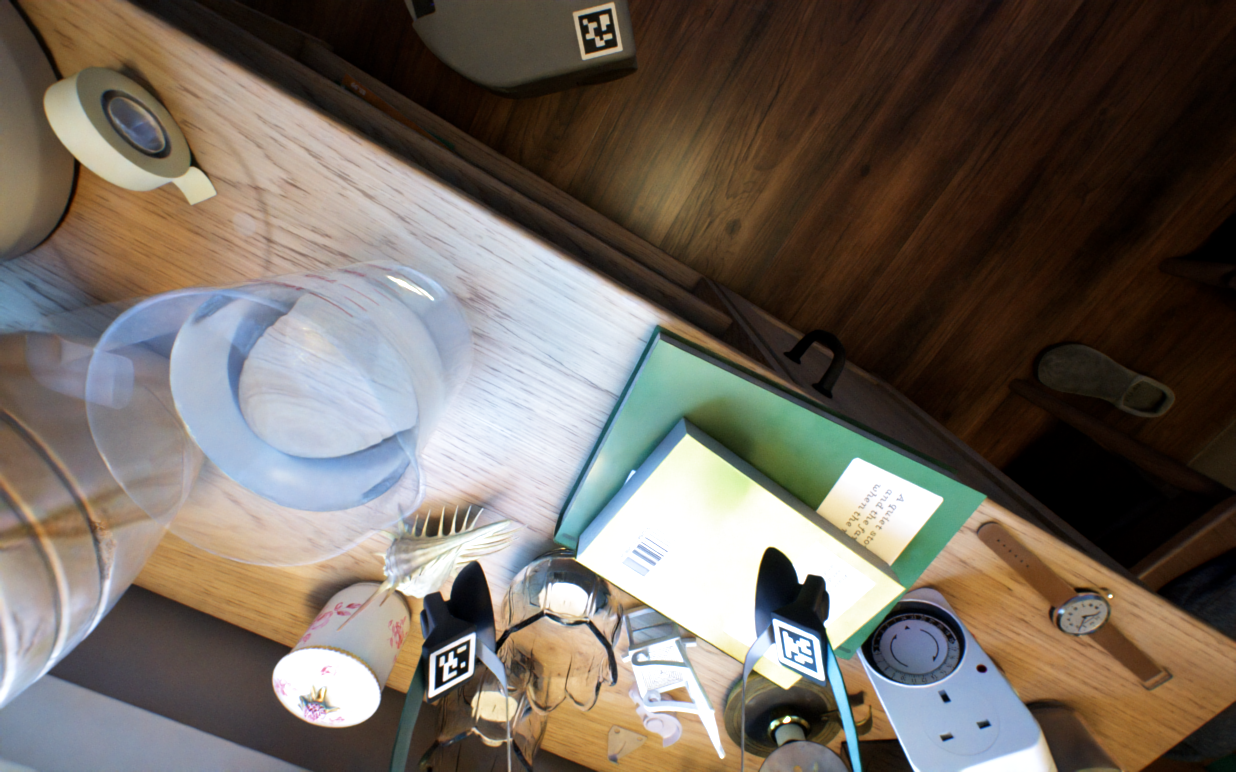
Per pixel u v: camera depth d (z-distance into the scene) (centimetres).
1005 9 88.2
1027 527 38.9
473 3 75.3
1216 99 92.4
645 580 33.7
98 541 24.7
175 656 40.3
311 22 90.2
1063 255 101.9
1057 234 100.6
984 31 89.4
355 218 31.9
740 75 92.1
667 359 31.1
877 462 33.3
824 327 107.5
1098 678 43.8
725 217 100.3
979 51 90.4
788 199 99.0
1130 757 47.0
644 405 32.2
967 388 111.6
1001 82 91.9
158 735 35.1
